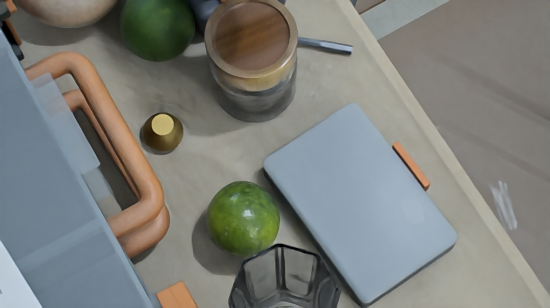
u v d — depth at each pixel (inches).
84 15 35.81
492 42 71.03
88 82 31.79
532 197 68.22
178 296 28.38
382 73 37.03
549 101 69.89
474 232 35.51
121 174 34.96
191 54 37.33
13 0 37.98
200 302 35.05
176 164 36.29
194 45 37.42
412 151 36.28
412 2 71.83
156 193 30.90
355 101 36.78
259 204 33.63
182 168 36.25
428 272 35.19
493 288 35.01
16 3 37.94
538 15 71.48
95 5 35.72
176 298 28.37
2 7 32.97
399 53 70.93
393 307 34.90
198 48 37.39
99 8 35.88
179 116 36.74
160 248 35.54
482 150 69.09
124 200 35.99
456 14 71.59
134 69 37.22
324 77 37.03
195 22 36.88
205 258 35.43
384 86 36.91
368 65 37.12
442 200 35.82
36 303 28.02
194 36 37.51
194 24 36.20
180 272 35.32
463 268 35.20
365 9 71.80
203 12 35.89
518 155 68.96
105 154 36.43
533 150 69.03
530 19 71.41
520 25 71.31
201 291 35.14
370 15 71.64
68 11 35.59
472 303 34.90
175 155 36.38
